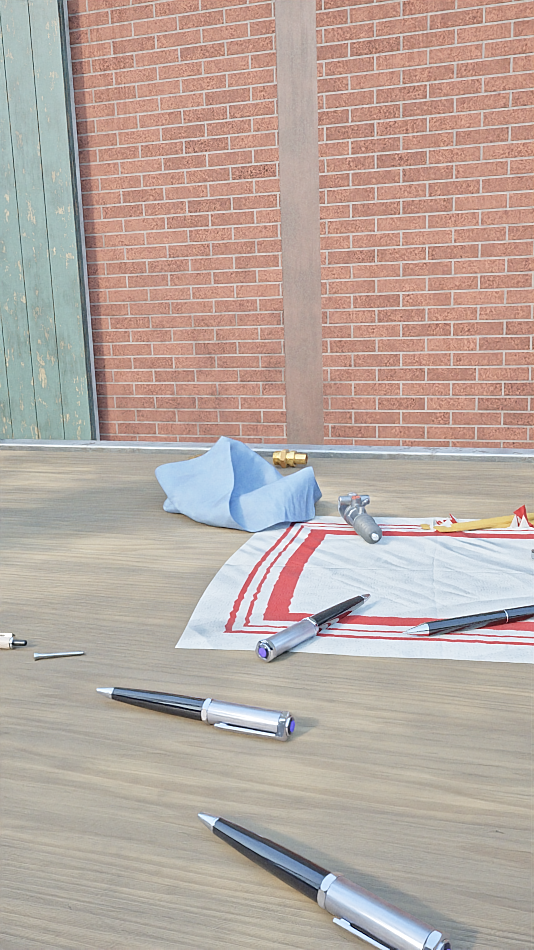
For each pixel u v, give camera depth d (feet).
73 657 1.827
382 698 1.593
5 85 12.597
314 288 12.195
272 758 1.395
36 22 12.248
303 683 1.666
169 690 1.655
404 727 1.482
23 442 4.612
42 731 1.510
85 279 13.146
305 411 12.624
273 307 12.429
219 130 12.119
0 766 1.398
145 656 1.820
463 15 10.871
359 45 11.319
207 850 1.165
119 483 3.634
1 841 1.199
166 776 1.352
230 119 12.039
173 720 1.534
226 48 11.848
